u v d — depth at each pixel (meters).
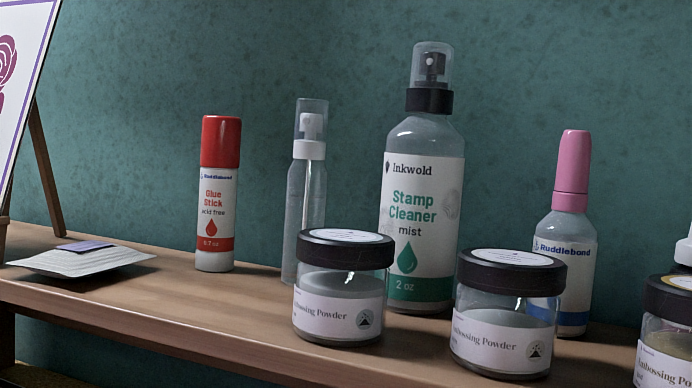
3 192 0.349
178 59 0.440
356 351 0.256
